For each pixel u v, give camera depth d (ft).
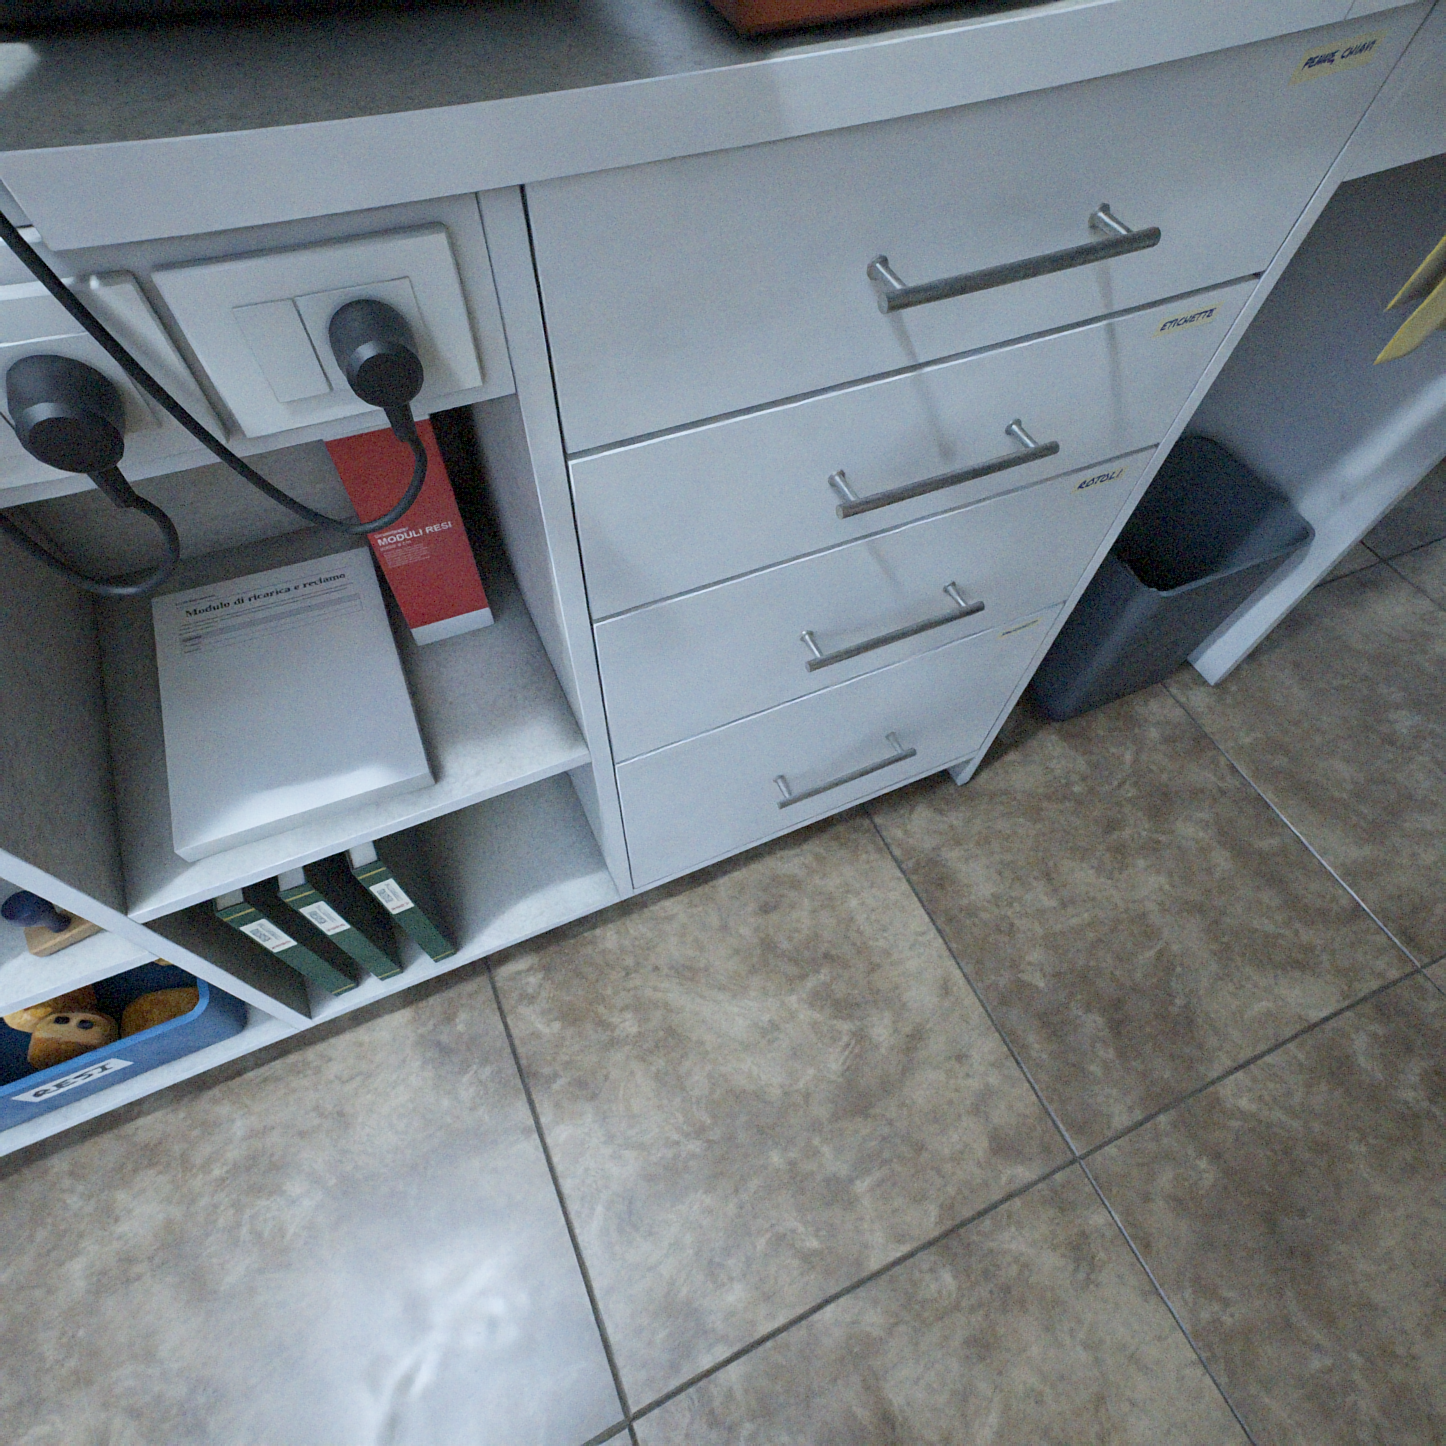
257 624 2.645
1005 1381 3.101
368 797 2.380
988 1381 3.098
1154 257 1.865
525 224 1.244
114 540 2.727
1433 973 4.000
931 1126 3.540
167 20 1.130
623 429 1.621
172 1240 3.221
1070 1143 3.534
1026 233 1.656
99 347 1.118
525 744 2.546
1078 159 1.572
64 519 2.609
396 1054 3.598
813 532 2.139
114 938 2.411
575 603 1.970
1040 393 2.075
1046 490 2.448
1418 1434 3.105
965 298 1.723
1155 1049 3.750
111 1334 3.075
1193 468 4.295
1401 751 4.666
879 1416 3.030
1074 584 3.042
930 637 2.894
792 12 1.161
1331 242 3.525
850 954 3.919
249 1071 3.539
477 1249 3.238
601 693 2.373
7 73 1.027
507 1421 2.979
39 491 1.261
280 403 1.275
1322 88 1.699
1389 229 3.337
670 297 1.437
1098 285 1.859
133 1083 3.146
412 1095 3.515
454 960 3.436
